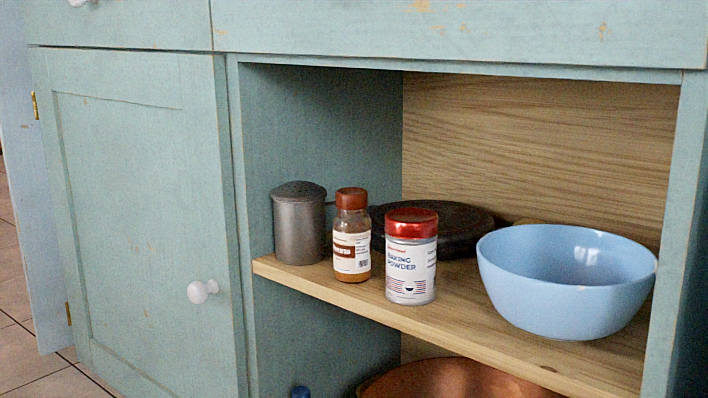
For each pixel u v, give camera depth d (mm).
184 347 930
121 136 916
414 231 629
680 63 392
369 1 545
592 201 797
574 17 429
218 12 688
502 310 578
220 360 852
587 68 451
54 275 1356
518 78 828
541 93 811
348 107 874
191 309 891
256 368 833
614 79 440
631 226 771
